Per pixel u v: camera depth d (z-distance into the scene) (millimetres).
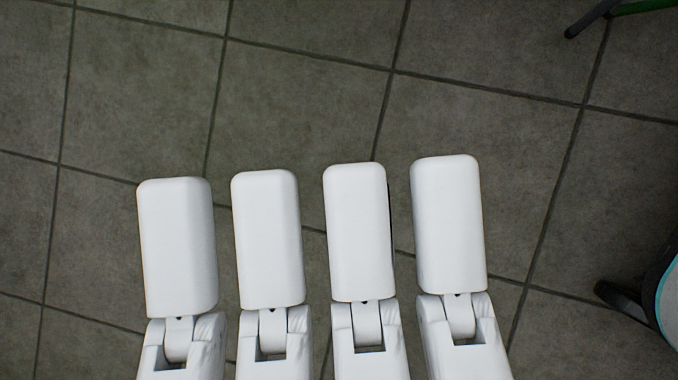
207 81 985
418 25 886
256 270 75
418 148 919
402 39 895
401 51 899
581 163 865
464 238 76
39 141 1086
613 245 874
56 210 1104
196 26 973
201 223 77
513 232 906
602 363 909
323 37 924
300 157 969
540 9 842
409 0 883
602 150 855
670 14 805
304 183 975
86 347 1143
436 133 908
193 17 971
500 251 916
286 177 76
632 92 832
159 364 75
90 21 1018
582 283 894
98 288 1113
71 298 1131
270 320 78
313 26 925
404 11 887
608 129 848
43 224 1117
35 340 1170
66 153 1077
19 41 1059
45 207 1109
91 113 1050
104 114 1044
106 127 1048
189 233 76
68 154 1076
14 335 1180
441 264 76
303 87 947
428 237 77
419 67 896
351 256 76
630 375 902
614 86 836
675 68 814
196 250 76
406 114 914
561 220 886
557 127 864
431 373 76
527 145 878
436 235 76
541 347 927
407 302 968
